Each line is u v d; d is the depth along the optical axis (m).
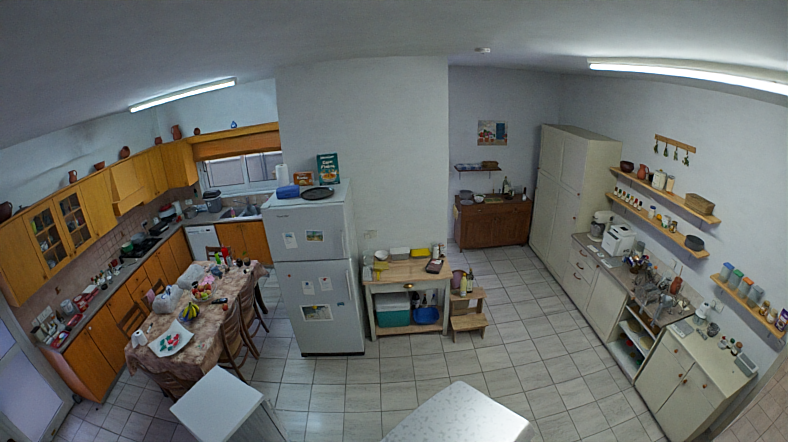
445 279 3.100
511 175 5.017
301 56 1.969
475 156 4.849
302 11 0.773
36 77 0.424
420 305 3.784
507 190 5.059
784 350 0.970
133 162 3.364
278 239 2.526
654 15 0.523
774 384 1.529
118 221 3.342
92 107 1.538
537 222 4.687
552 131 3.927
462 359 3.096
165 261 3.817
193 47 0.910
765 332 1.200
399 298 3.398
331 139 2.922
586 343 3.047
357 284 3.073
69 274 2.312
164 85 1.813
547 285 4.137
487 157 4.866
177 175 4.228
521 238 5.029
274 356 3.147
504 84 4.385
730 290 1.566
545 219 4.410
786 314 0.996
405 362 3.107
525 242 5.064
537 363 2.915
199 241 4.476
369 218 3.291
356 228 3.328
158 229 3.890
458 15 0.947
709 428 1.525
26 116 0.758
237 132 4.239
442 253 3.334
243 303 3.064
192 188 4.685
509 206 4.765
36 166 1.780
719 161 1.749
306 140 2.905
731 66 0.663
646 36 0.761
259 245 4.573
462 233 4.902
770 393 1.473
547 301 3.823
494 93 4.440
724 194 1.729
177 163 4.148
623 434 1.910
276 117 4.370
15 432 0.926
